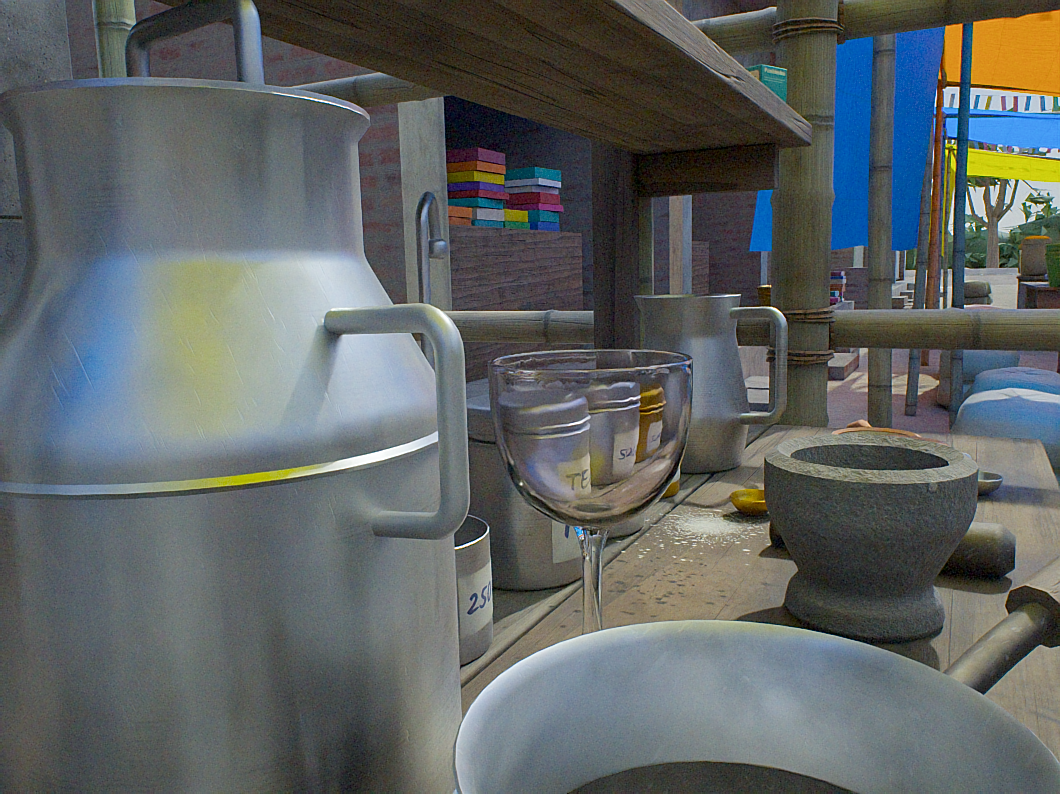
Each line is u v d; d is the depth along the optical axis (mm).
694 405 805
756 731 282
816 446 510
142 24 286
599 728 278
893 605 447
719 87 658
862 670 262
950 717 238
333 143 266
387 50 522
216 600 227
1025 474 785
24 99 234
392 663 261
